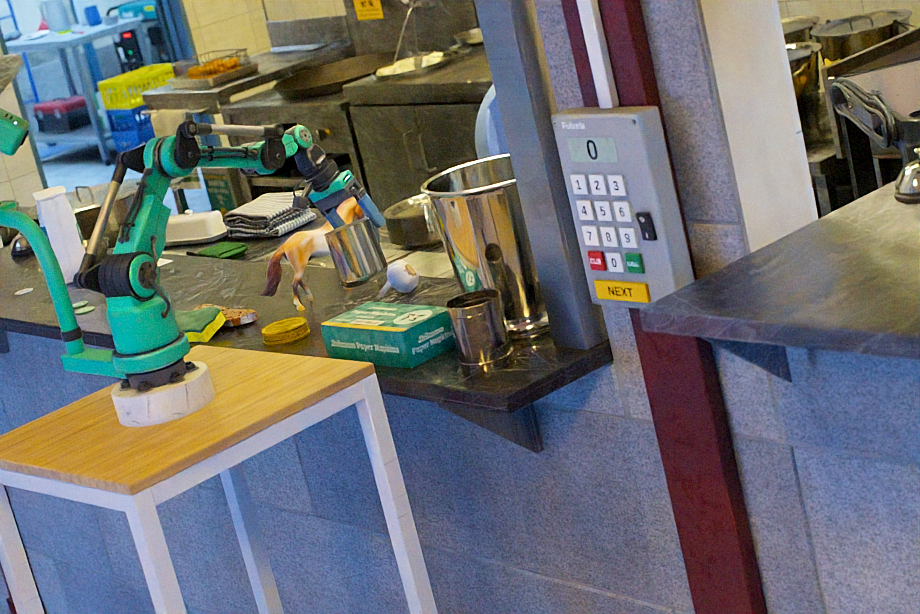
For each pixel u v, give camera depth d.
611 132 2.505
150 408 2.763
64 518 4.466
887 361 2.381
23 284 4.094
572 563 3.025
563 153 2.591
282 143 3.019
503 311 2.790
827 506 2.549
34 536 4.640
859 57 5.096
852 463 2.487
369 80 6.868
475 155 6.452
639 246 2.541
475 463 3.130
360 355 2.959
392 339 2.886
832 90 3.980
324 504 3.543
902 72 3.964
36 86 14.017
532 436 2.953
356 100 6.885
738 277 2.407
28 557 4.716
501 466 3.079
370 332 2.920
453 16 7.371
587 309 2.762
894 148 4.998
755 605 2.693
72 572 4.541
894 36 5.523
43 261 2.864
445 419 3.151
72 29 12.237
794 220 2.558
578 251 2.744
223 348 3.079
